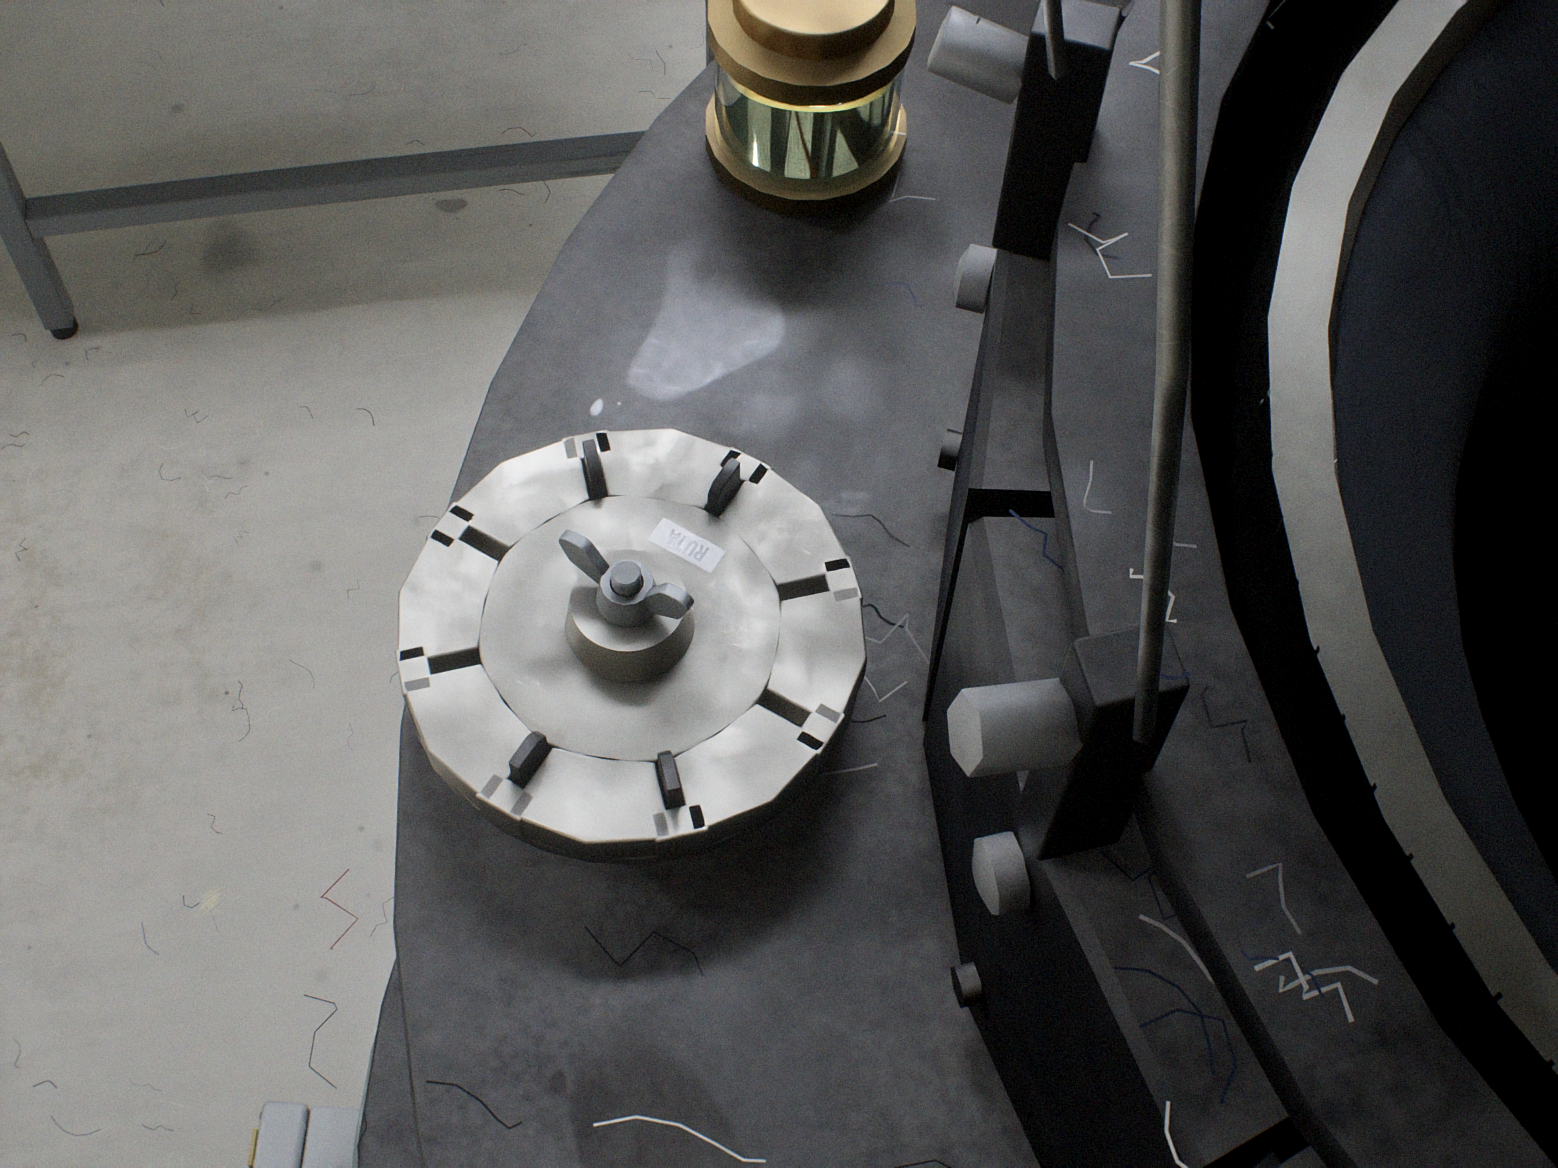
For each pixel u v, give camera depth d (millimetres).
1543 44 539
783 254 644
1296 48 672
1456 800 420
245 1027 1886
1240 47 476
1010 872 426
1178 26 182
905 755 559
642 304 632
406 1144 998
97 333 2276
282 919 1941
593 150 2154
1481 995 384
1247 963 363
